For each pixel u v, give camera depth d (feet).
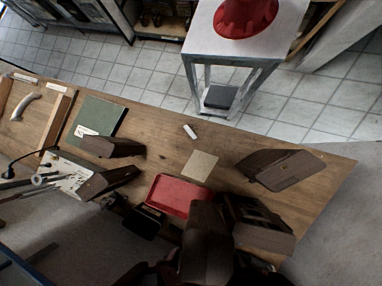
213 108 3.487
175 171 1.192
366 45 3.099
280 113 3.532
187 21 3.486
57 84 1.493
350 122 3.174
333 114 3.254
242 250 1.056
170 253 0.408
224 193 1.060
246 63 1.336
